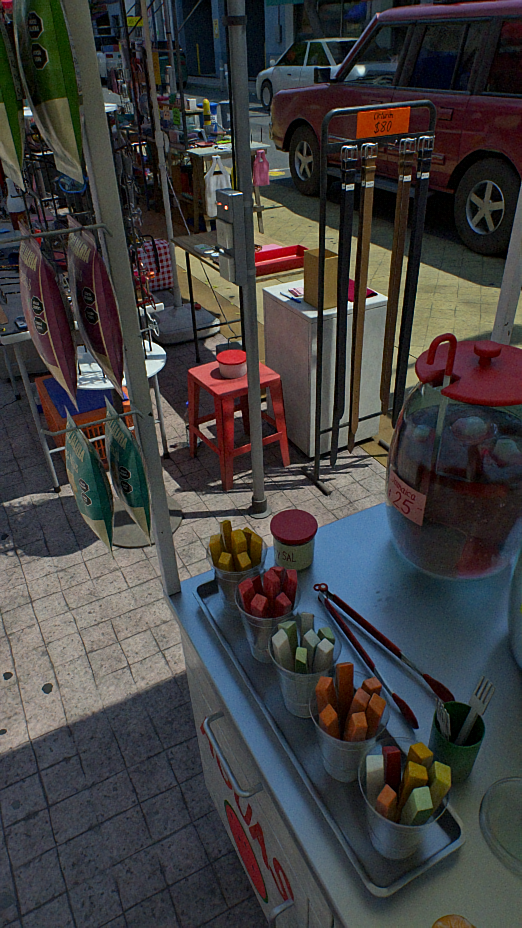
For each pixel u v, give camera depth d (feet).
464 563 3.190
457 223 17.166
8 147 1.713
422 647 3.025
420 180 6.658
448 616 3.178
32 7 1.607
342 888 2.189
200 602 3.183
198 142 18.702
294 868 2.728
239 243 5.930
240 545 2.958
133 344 2.513
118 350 2.174
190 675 3.697
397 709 2.755
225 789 3.806
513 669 2.905
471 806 2.403
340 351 7.342
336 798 2.436
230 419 8.021
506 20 14.500
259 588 2.875
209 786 4.422
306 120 21.856
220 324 11.698
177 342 12.523
